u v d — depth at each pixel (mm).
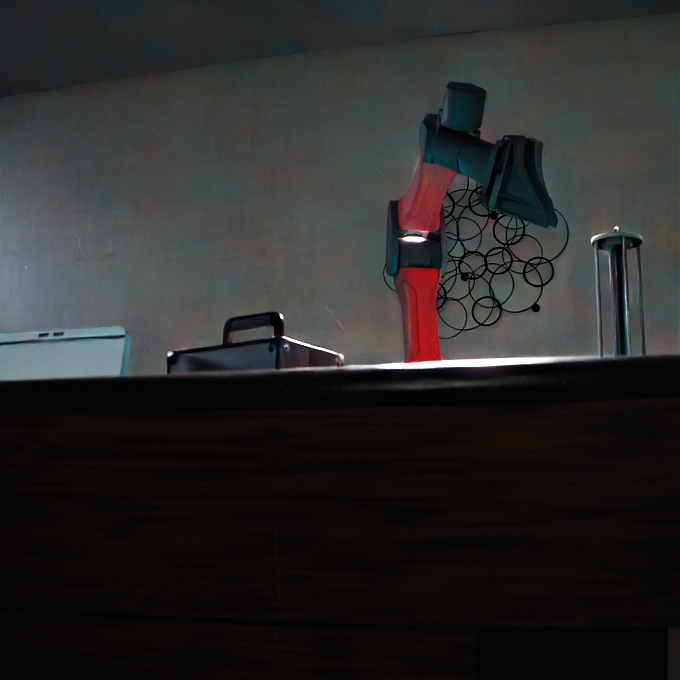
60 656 1031
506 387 954
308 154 3738
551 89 3524
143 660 1005
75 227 3965
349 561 980
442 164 1613
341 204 3667
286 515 1005
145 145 3941
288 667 963
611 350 3312
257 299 3693
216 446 1038
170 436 1055
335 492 996
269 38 3719
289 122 3784
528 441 953
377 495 983
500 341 3421
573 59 3521
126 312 3833
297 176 3735
